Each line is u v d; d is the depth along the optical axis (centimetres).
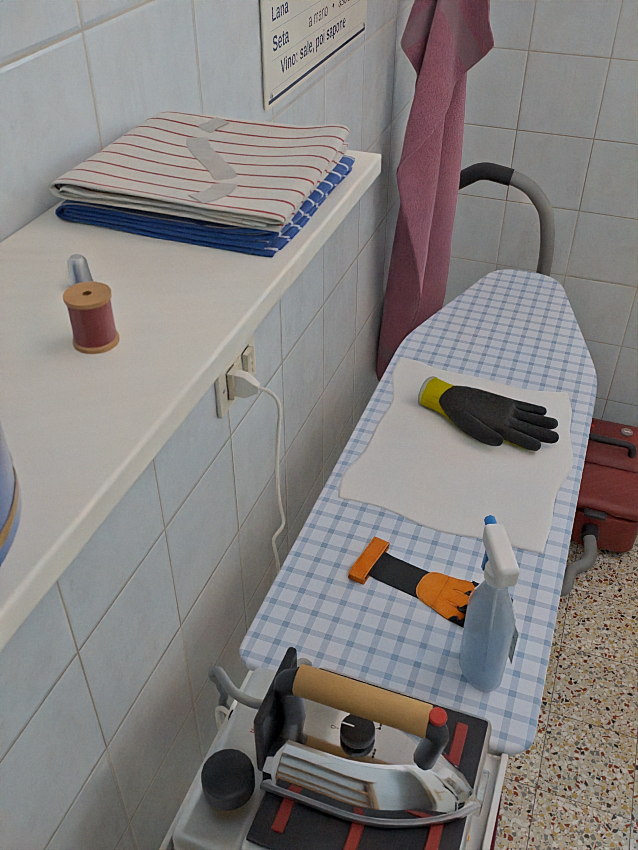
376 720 73.9
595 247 232.7
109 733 104.5
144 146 72.6
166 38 82.2
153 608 108.9
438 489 130.0
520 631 108.9
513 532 122.8
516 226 237.2
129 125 79.4
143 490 98.8
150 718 116.1
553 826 176.1
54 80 67.7
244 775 82.9
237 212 62.1
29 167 67.1
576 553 236.5
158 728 119.7
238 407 122.1
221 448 119.3
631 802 180.1
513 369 155.6
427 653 106.3
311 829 78.3
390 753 77.7
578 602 222.8
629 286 235.9
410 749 78.0
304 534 122.6
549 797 181.0
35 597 39.3
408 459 135.6
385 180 173.0
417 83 152.8
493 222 238.9
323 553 119.7
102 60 73.2
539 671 104.2
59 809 96.2
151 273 61.4
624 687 202.4
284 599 113.2
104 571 94.0
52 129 68.8
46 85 66.9
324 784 77.4
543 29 204.9
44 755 90.2
